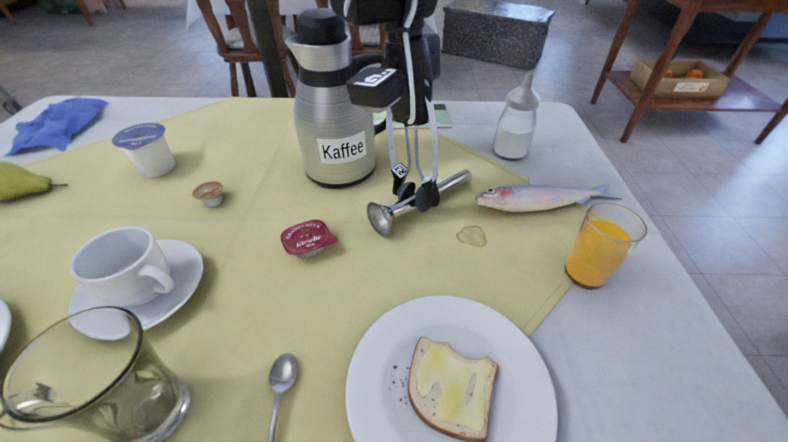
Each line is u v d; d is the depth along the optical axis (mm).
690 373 376
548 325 415
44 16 3788
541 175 619
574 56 3041
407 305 409
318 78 479
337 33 457
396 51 400
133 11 3936
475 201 568
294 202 564
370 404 335
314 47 453
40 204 558
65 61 2909
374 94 367
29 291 443
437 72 450
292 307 429
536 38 2667
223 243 502
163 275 381
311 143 531
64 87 2564
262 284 453
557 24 3674
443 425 322
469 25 2844
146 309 416
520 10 2789
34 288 447
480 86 2609
